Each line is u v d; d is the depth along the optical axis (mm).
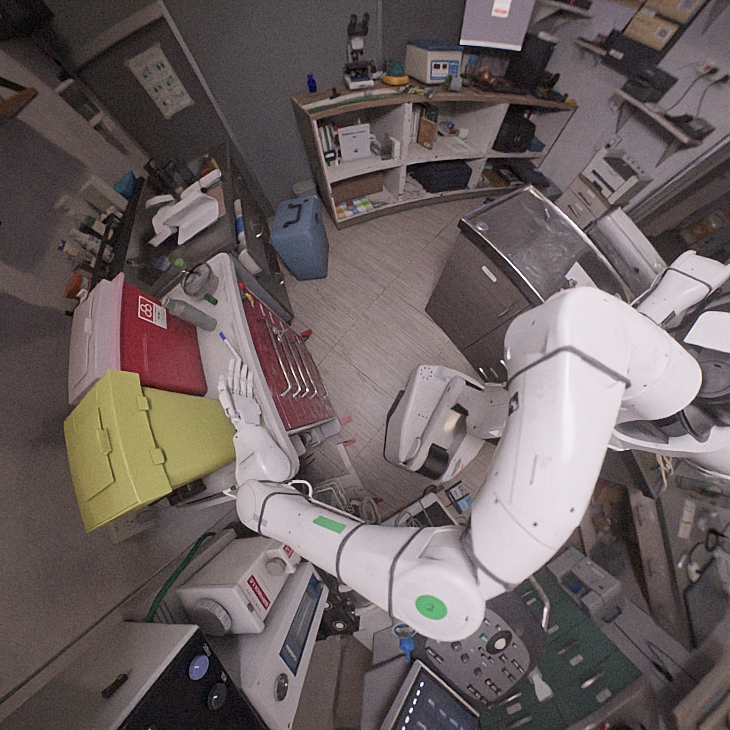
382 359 1483
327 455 1384
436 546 159
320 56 621
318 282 1615
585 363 111
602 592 620
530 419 129
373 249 1649
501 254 617
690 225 1397
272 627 230
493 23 483
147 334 334
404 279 1585
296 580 374
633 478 488
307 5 396
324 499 992
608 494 933
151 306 363
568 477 94
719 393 75
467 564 129
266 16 393
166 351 385
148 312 349
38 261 248
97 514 148
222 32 389
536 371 138
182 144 756
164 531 397
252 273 921
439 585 114
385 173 1447
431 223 1685
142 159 659
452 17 510
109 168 463
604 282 598
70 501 218
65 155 290
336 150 1100
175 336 434
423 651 309
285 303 1324
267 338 745
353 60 624
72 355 217
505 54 690
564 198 1127
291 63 614
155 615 174
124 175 496
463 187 1557
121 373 208
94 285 343
